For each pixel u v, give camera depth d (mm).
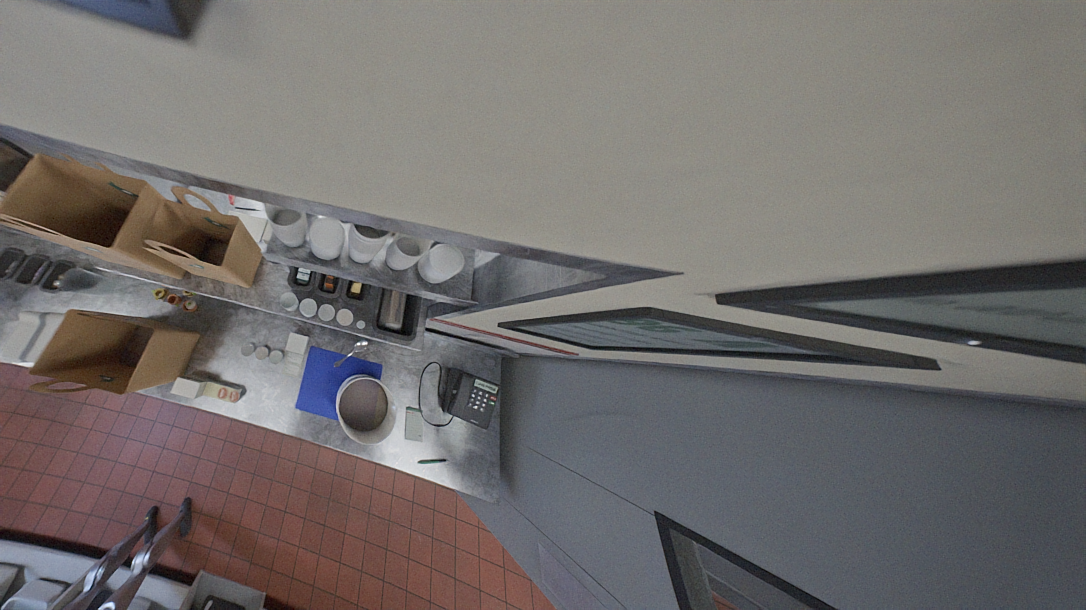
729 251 259
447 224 309
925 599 462
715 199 209
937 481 462
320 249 600
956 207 198
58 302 1201
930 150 170
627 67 145
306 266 656
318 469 1766
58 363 896
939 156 172
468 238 325
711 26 131
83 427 1865
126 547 1482
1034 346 300
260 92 203
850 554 497
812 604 515
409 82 169
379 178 261
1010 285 233
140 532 1592
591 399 821
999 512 439
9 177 708
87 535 1701
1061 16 130
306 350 1126
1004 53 138
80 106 284
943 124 159
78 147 365
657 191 210
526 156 200
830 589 507
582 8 129
